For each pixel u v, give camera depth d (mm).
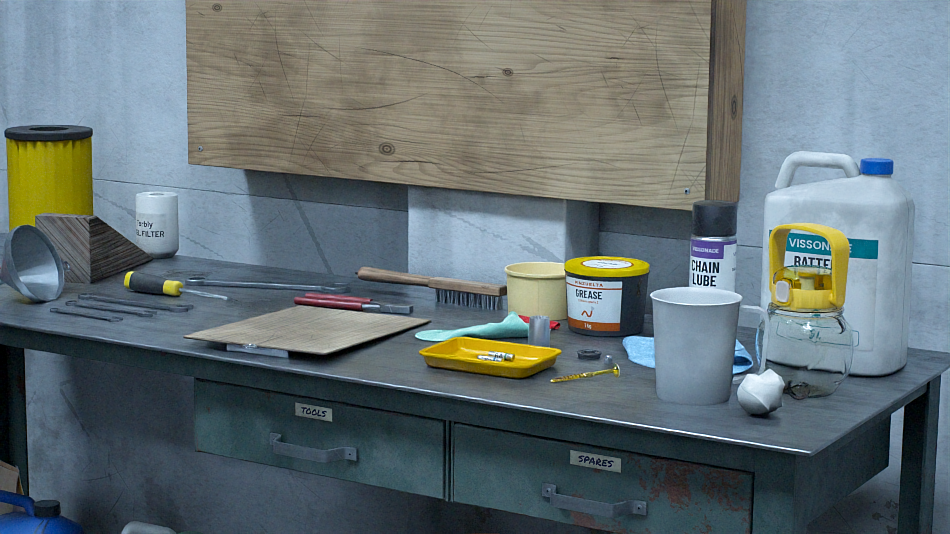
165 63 3430
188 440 3537
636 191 2793
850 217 2406
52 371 3702
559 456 2297
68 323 2720
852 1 2723
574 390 2349
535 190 2886
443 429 2385
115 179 3538
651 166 2774
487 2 2881
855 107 2744
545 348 2492
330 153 3083
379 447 2441
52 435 3728
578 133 2831
